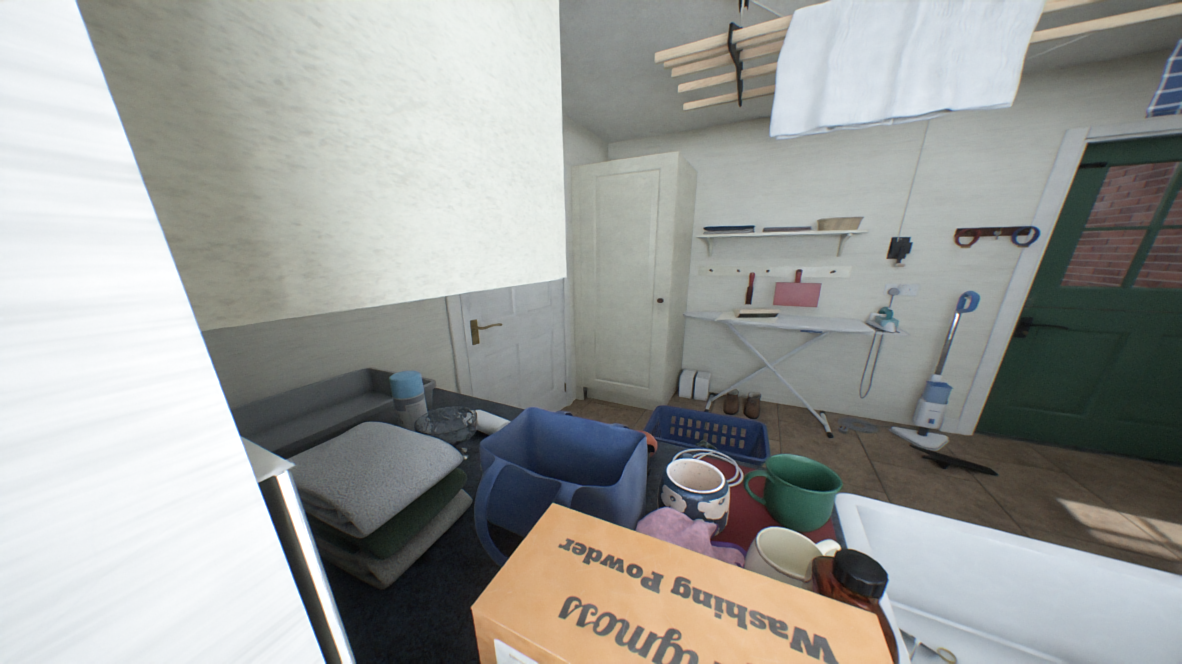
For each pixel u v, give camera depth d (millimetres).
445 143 225
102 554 64
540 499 462
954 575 518
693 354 2663
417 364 1313
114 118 59
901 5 746
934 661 487
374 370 981
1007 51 691
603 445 517
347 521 391
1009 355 1898
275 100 147
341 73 168
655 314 2114
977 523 1378
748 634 182
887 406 2176
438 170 223
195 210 131
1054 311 1776
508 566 223
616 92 1705
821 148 1973
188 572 75
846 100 816
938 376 1903
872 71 789
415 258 216
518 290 1804
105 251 60
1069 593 462
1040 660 486
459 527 507
